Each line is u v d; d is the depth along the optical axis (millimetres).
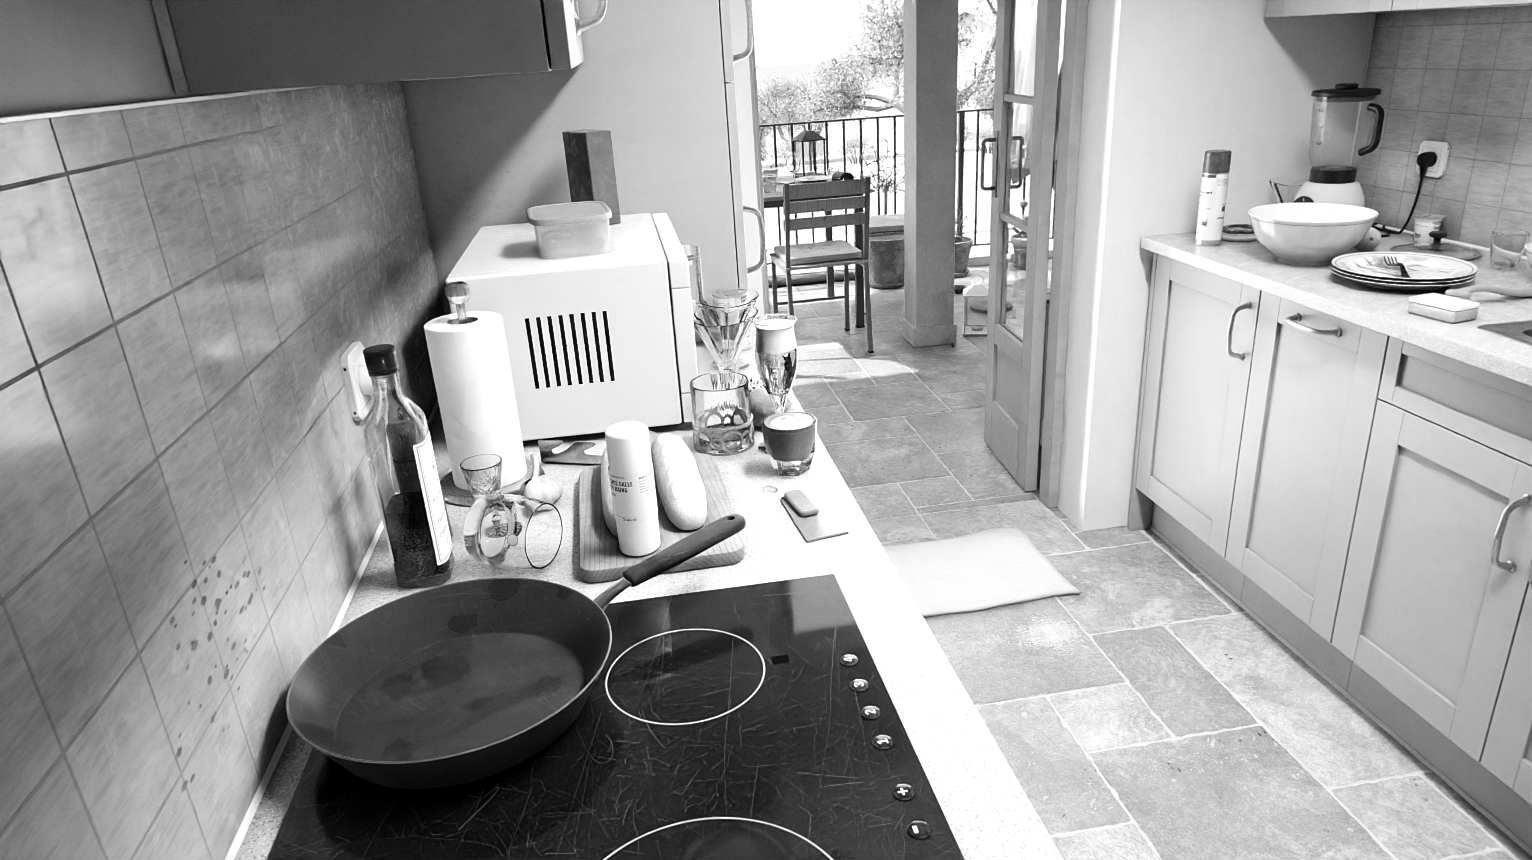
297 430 998
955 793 764
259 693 833
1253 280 2235
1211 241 2530
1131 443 2952
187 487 745
